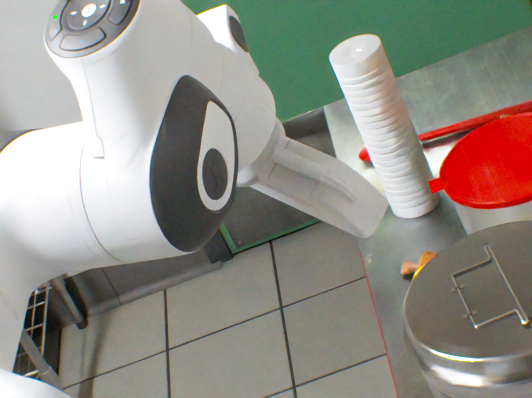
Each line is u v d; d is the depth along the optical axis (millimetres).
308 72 3312
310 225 3561
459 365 1226
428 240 1768
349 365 3054
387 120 1737
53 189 853
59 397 723
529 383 1215
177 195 831
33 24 3186
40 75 3256
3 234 868
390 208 1858
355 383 2998
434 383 1280
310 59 3294
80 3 859
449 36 3291
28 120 3316
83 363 3451
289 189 983
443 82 2070
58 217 854
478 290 1288
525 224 1340
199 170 841
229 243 3554
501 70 2034
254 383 3130
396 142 1755
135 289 3599
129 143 833
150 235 840
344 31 3262
